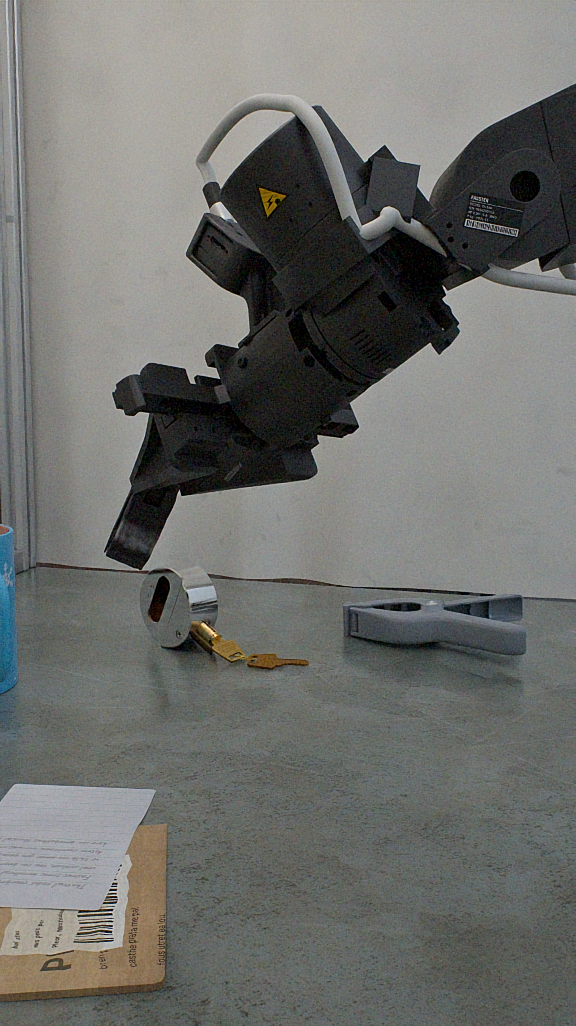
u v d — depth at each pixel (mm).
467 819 494
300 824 486
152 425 480
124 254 1047
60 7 1022
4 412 1063
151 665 746
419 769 556
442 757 574
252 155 385
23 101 1053
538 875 439
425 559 1028
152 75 1016
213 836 471
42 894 410
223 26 988
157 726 617
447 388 993
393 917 403
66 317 1077
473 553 1013
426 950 380
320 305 406
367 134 964
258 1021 337
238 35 981
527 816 499
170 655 774
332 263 389
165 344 1065
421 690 697
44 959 365
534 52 919
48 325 1089
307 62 981
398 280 401
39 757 565
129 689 689
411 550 1029
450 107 949
